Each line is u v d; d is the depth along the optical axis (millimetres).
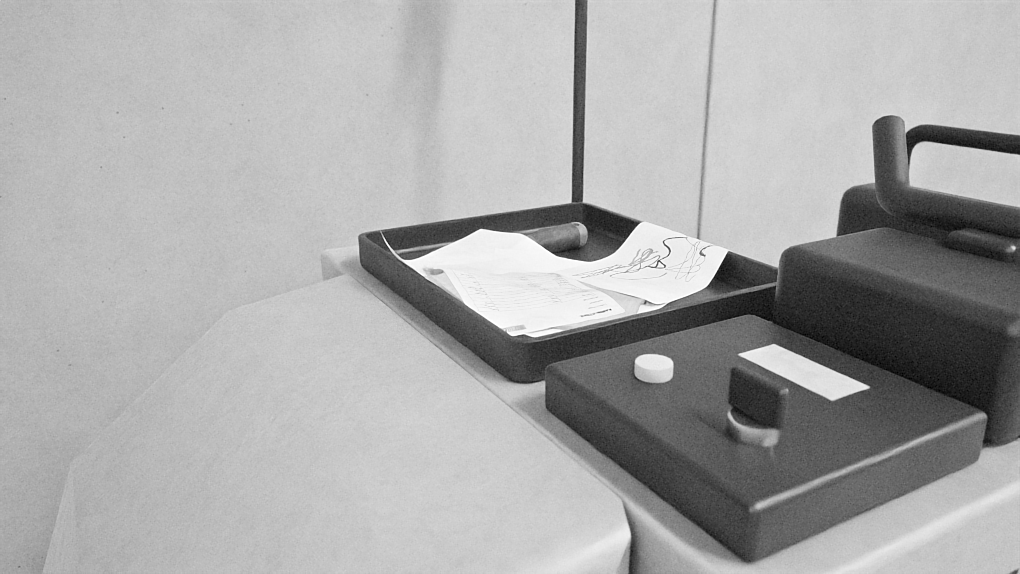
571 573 475
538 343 658
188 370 848
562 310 794
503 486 540
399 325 800
